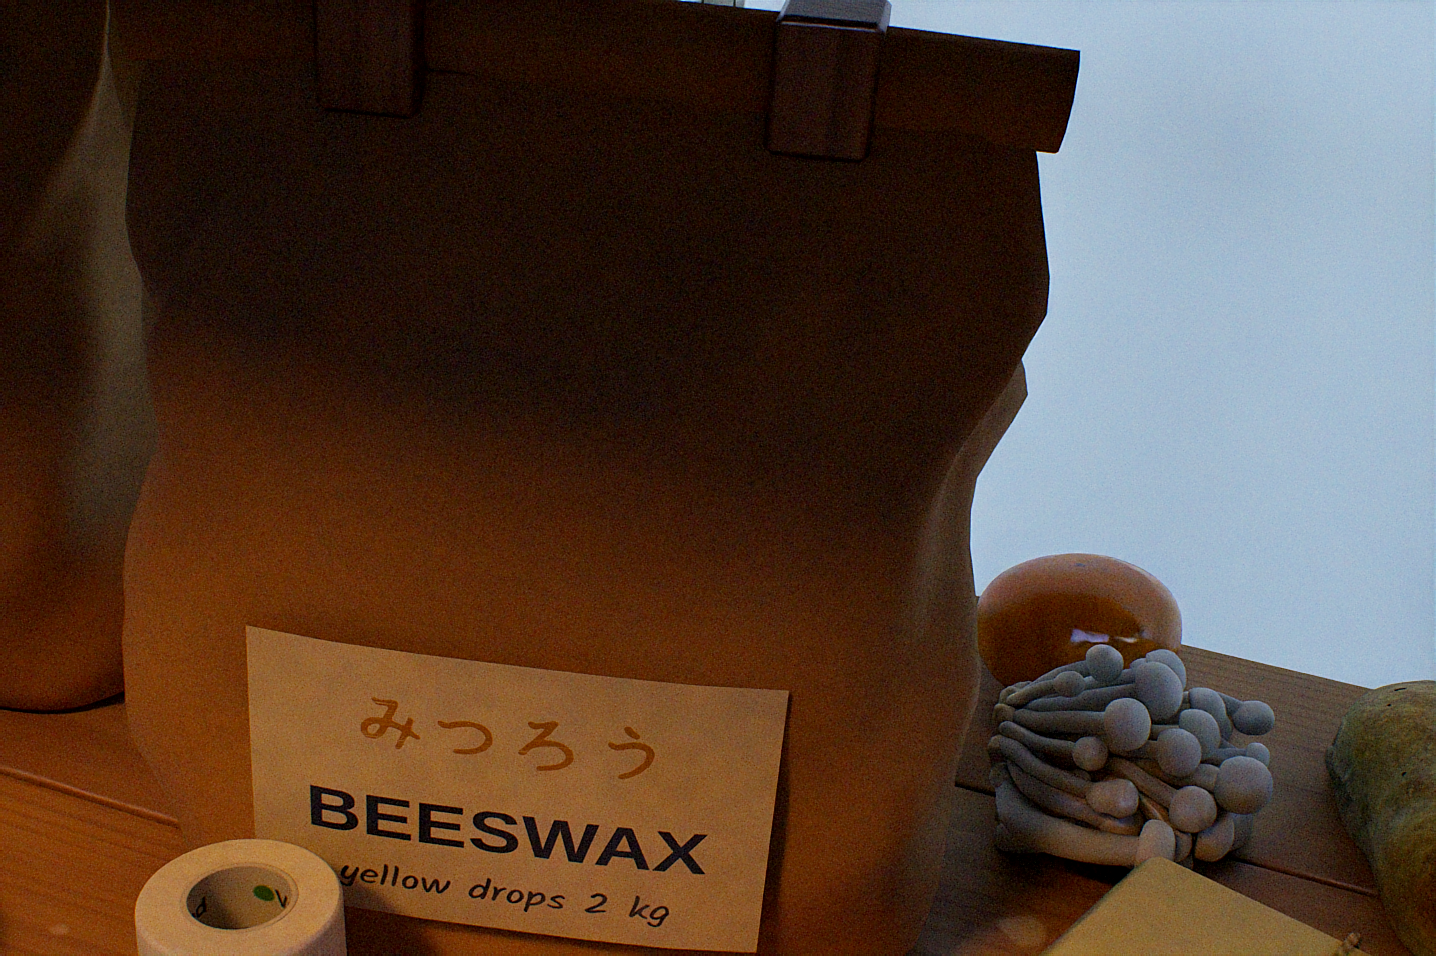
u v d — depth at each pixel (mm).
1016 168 401
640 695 415
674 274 402
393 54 396
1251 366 778
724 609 412
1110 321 790
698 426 398
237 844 434
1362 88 713
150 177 417
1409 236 725
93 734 583
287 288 409
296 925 411
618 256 404
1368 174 724
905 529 407
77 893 518
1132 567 612
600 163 406
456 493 407
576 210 405
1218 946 427
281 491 415
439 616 417
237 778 452
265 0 401
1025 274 403
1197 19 722
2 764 568
